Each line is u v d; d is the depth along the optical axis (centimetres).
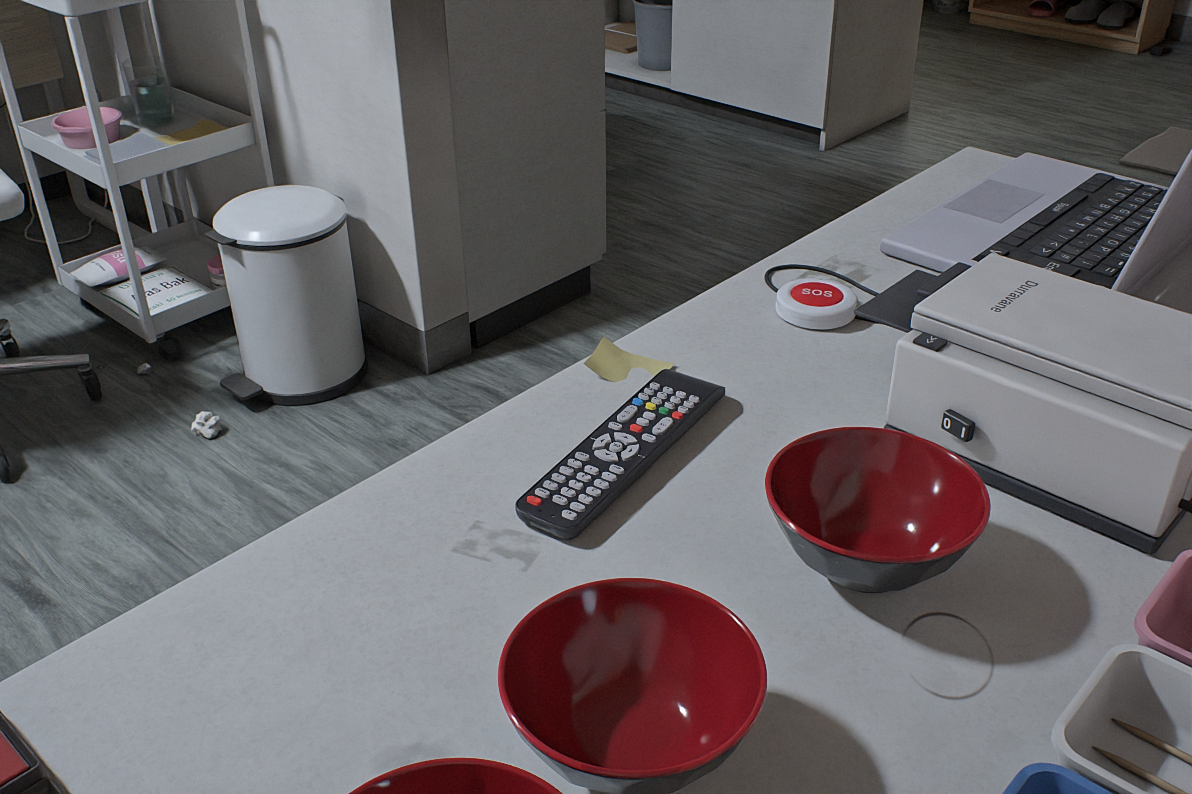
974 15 462.2
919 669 61.2
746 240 288.2
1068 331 72.0
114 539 191.0
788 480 68.9
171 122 249.1
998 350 72.2
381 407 224.6
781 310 94.0
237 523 194.3
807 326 92.7
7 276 277.4
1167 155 334.1
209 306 242.9
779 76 339.1
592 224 256.9
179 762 56.6
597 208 256.2
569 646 58.5
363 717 59.0
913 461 69.8
